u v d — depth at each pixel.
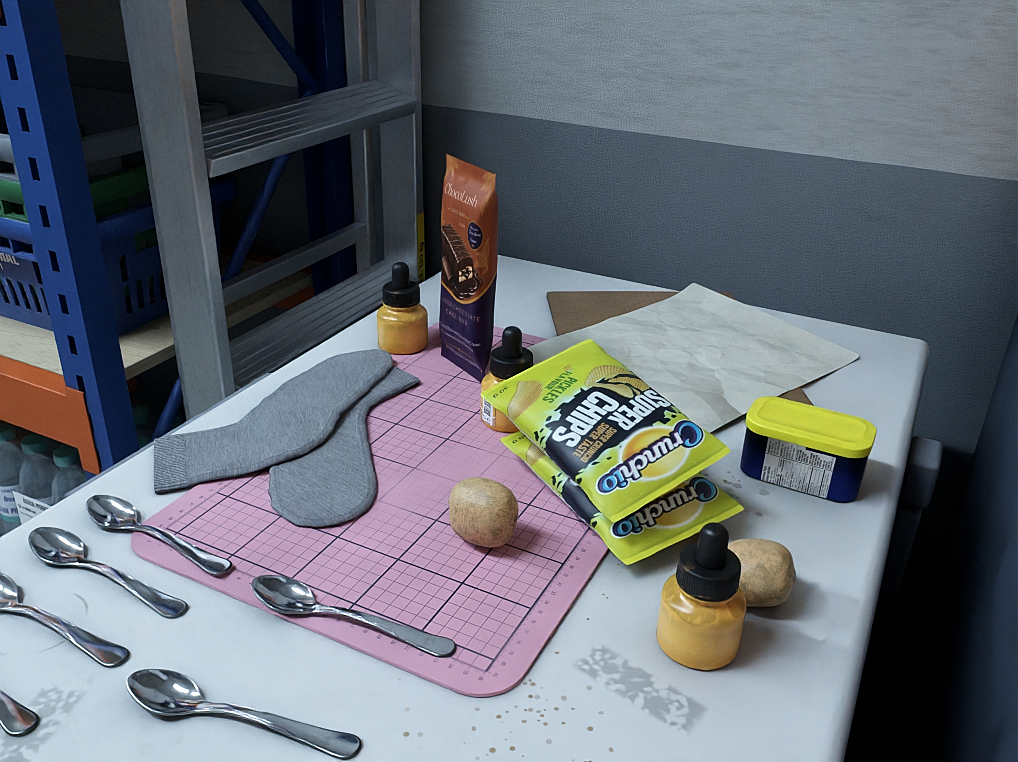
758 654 0.547
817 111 1.038
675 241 1.180
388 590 0.584
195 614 0.564
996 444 0.911
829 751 0.486
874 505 0.689
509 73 1.191
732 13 1.037
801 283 1.127
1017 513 0.674
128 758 0.469
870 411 0.819
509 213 1.276
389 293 0.867
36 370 1.122
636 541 0.610
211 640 0.545
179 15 0.818
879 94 1.002
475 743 0.483
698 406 0.803
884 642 1.281
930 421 1.124
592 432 0.633
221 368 0.977
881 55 0.986
